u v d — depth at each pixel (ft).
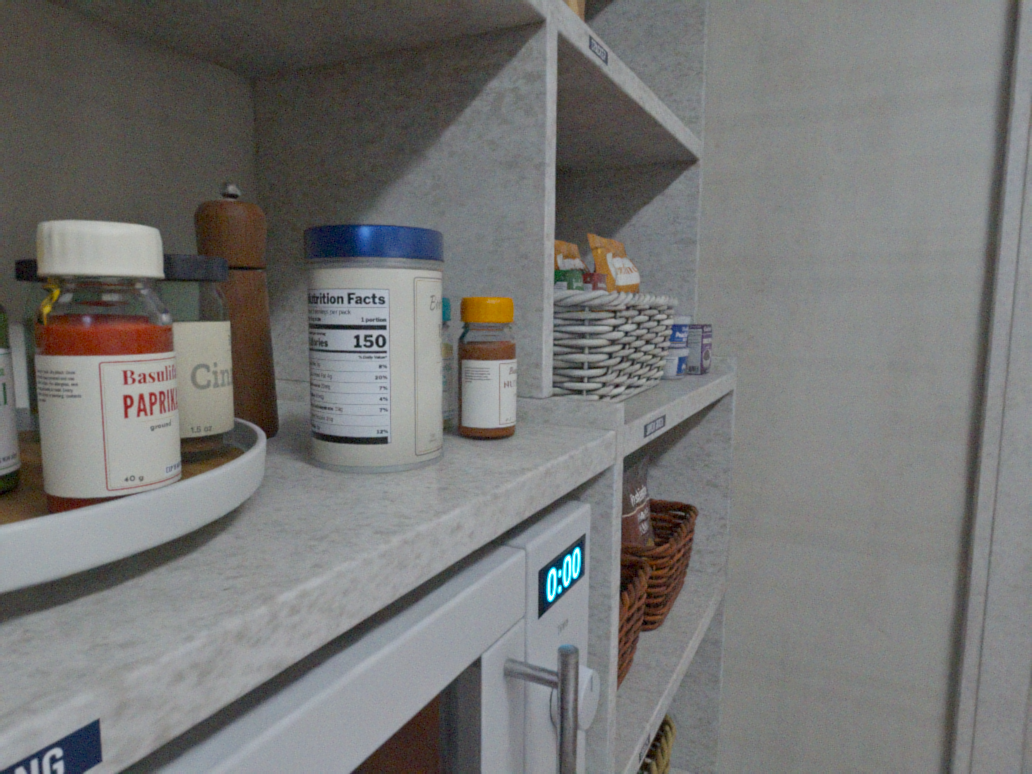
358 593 0.871
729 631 3.639
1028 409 2.913
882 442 3.223
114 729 0.587
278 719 0.806
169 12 1.709
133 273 0.772
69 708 0.553
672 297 2.678
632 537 3.030
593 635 1.867
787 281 3.338
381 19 1.743
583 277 2.256
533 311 1.851
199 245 1.554
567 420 1.838
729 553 3.598
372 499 1.130
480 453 1.486
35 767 0.529
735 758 3.694
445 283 1.967
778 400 3.412
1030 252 2.854
